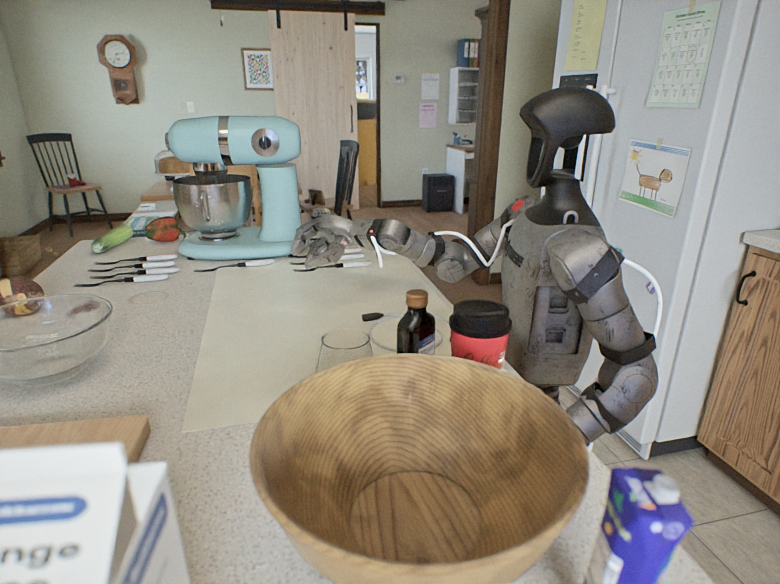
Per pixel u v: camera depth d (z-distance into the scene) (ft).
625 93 5.907
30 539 0.755
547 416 1.656
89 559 0.746
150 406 2.278
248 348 2.796
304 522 1.491
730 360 5.635
